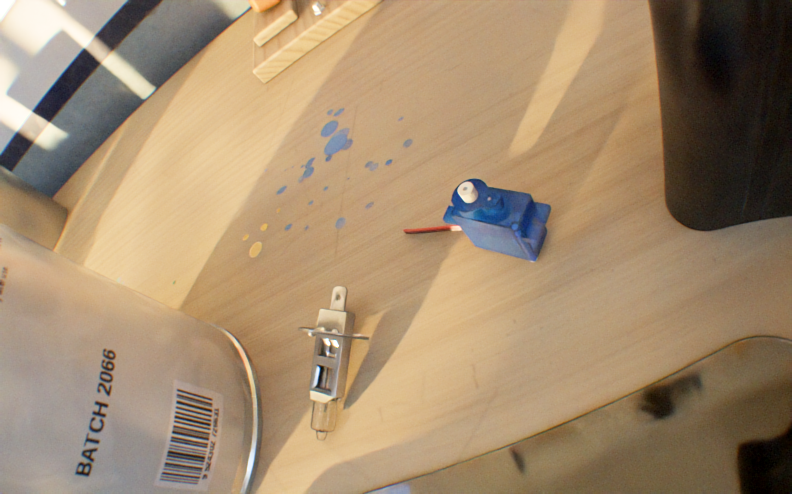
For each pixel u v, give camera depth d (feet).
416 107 0.667
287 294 0.628
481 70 0.633
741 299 0.336
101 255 1.060
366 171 0.659
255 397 0.559
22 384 0.311
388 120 0.687
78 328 0.383
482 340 0.452
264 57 0.940
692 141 0.288
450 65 0.673
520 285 0.458
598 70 0.525
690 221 0.376
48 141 1.524
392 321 0.519
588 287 0.419
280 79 0.946
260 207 0.758
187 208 0.901
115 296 0.465
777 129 0.254
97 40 1.297
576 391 0.382
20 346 0.320
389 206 0.603
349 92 0.779
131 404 0.400
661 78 0.273
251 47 1.134
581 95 0.522
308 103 0.834
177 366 0.474
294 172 0.752
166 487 0.417
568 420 0.374
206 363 0.520
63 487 0.329
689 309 0.359
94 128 1.548
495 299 0.465
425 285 0.518
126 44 1.341
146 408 0.414
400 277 0.541
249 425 0.531
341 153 0.709
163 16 1.308
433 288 0.511
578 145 0.494
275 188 0.760
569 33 0.578
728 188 0.317
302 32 0.900
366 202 0.629
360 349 0.524
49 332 0.351
